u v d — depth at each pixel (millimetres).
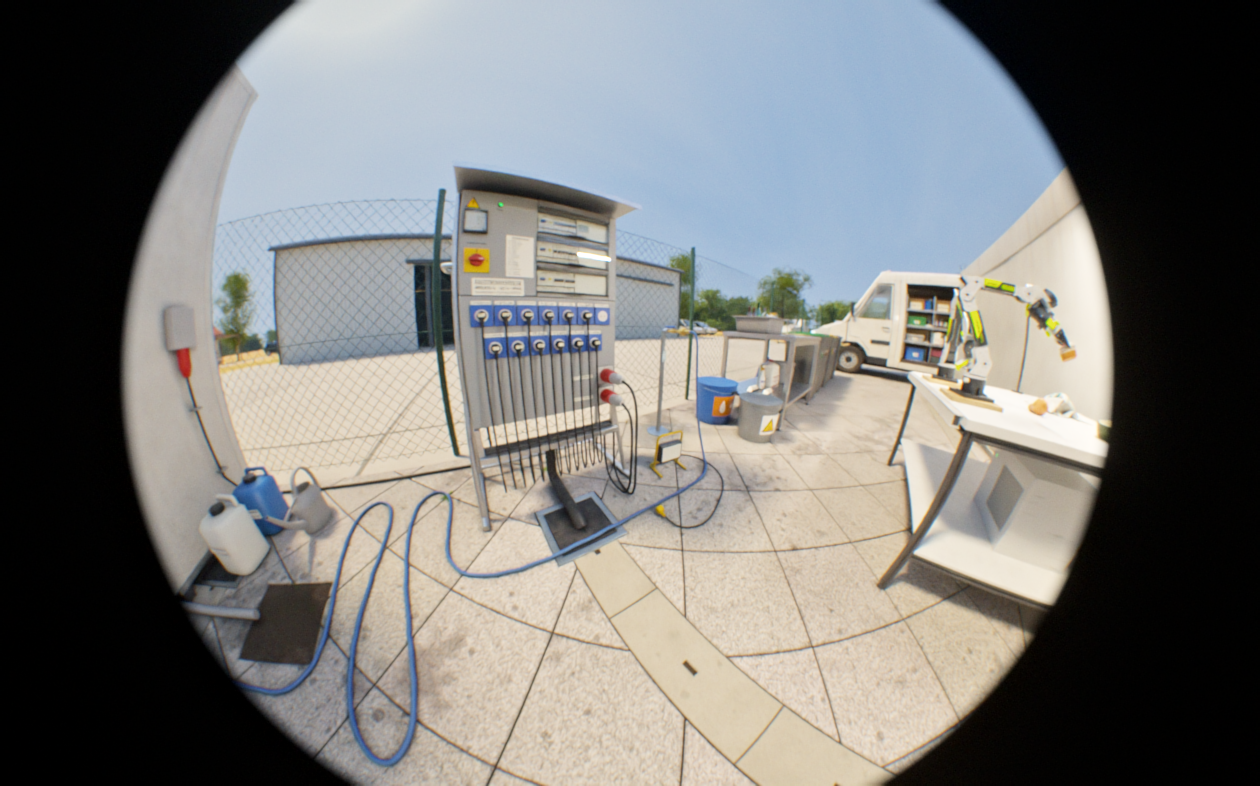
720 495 1062
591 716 236
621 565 714
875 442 1351
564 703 263
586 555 755
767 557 679
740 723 179
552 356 938
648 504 1038
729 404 1878
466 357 784
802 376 2522
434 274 1110
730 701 242
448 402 1291
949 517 353
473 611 476
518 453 927
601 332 1089
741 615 482
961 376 1405
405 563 557
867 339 3729
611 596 592
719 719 202
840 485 989
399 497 894
